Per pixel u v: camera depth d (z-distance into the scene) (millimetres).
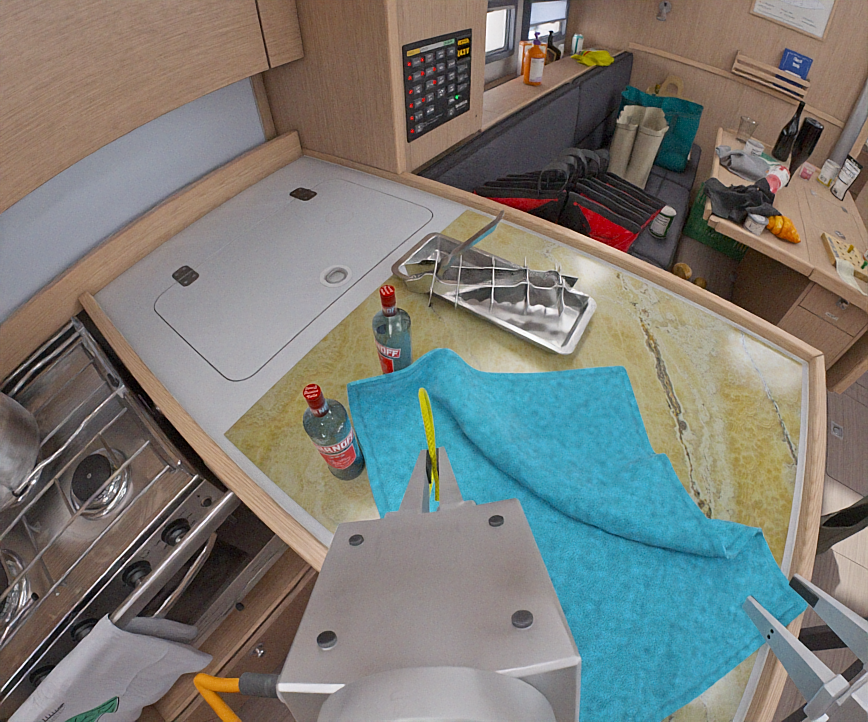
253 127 863
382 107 687
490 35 1616
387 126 712
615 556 343
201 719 640
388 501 394
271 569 805
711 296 545
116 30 401
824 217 1084
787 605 270
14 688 257
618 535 356
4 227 499
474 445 431
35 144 390
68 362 591
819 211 1109
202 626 592
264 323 565
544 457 409
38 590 346
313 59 691
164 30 459
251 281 625
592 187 698
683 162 1696
